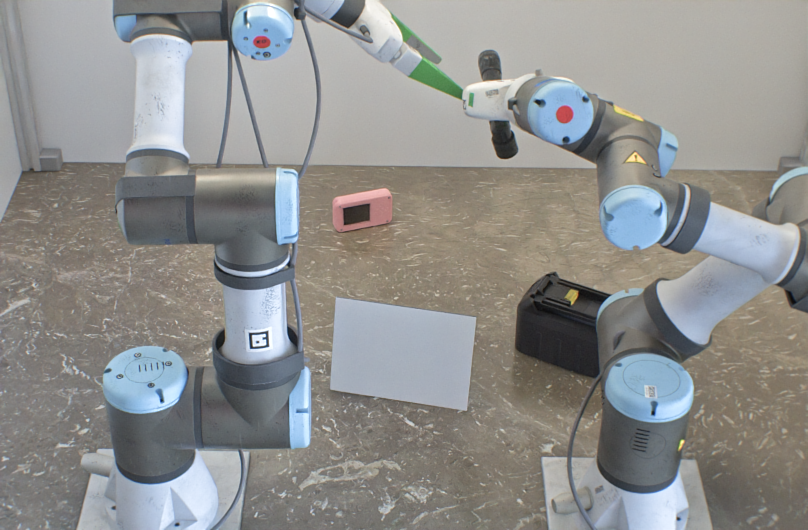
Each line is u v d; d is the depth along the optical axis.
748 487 1.584
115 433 1.443
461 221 2.025
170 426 1.419
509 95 1.449
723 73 2.033
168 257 1.956
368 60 2.038
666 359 1.438
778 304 1.860
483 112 1.509
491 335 1.810
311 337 1.809
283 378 1.401
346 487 1.587
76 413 1.692
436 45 2.020
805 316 1.839
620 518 1.477
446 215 2.038
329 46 2.026
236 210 1.301
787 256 1.306
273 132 2.120
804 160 2.087
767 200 1.449
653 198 1.269
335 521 1.544
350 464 1.617
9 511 1.559
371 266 1.936
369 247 1.973
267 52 1.378
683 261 1.941
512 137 1.606
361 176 2.126
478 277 1.913
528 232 2.001
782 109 2.067
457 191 2.090
